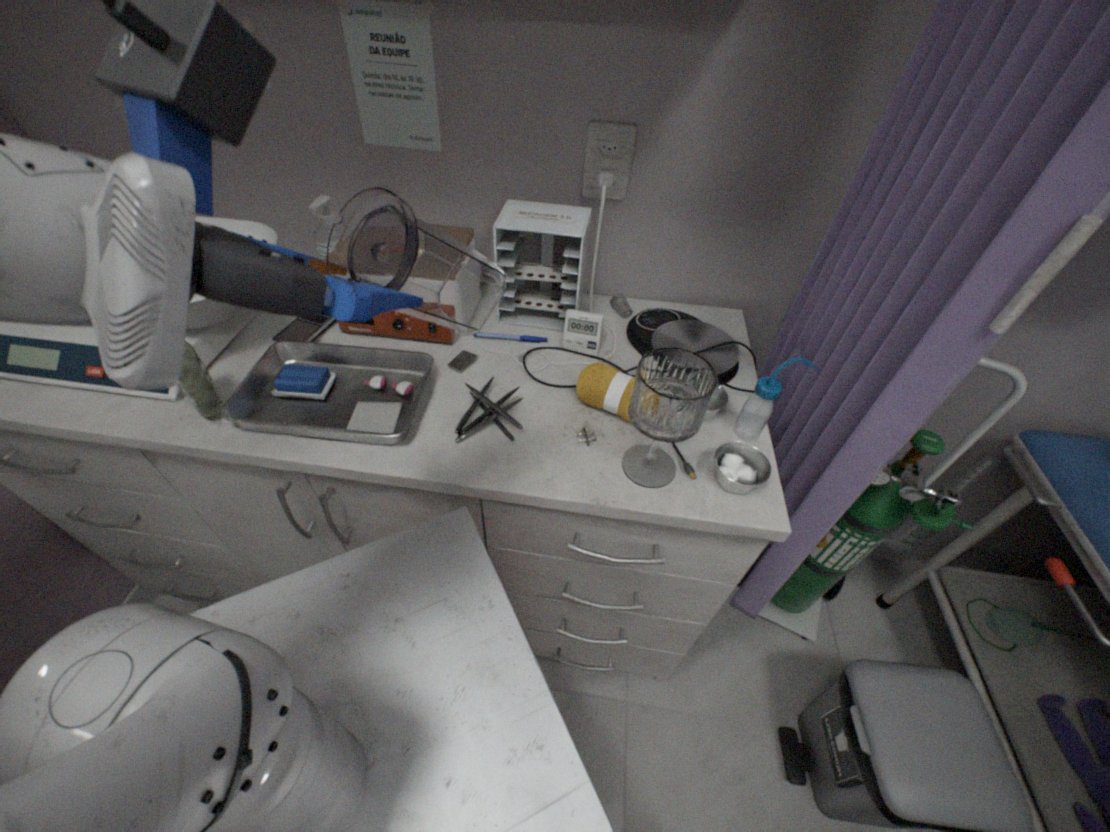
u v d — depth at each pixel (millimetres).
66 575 1216
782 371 935
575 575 924
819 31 711
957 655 1415
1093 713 1047
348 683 520
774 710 1311
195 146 232
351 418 803
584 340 918
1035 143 453
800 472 827
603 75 790
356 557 617
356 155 945
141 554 1209
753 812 1165
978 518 1423
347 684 519
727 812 1164
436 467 745
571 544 793
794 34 718
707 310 1038
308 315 268
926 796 897
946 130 559
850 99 763
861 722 995
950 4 593
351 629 558
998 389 1099
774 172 853
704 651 1410
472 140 893
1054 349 1009
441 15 767
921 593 1539
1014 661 1154
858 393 689
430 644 548
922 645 1432
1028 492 1062
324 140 934
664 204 921
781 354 950
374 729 492
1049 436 1047
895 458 1302
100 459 885
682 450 777
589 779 468
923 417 627
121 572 1336
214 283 243
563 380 882
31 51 900
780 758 1239
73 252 192
